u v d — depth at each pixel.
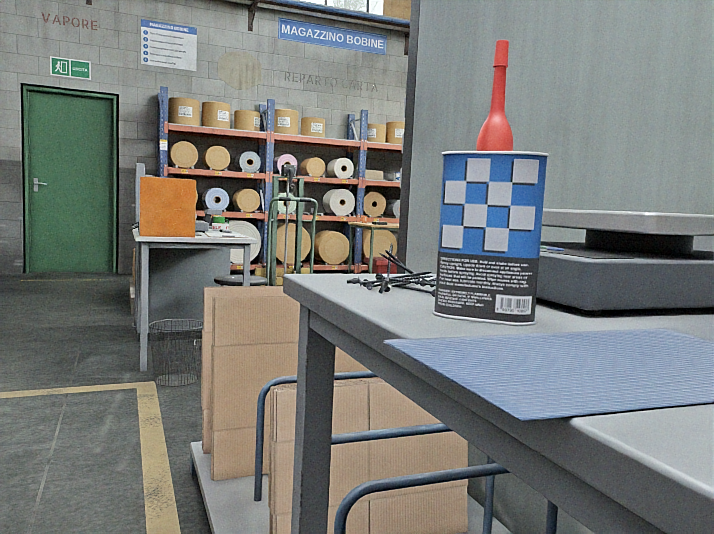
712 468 0.268
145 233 3.201
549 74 1.544
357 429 1.509
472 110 1.878
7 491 1.935
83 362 3.393
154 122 7.112
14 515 1.797
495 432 0.427
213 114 6.915
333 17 7.610
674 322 0.634
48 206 6.877
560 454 0.328
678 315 0.681
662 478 0.267
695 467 0.268
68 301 5.221
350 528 1.495
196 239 3.277
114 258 7.113
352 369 2.012
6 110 6.558
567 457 0.323
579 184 1.438
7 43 6.499
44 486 1.973
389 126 7.848
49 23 6.619
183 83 7.185
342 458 1.492
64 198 6.927
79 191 6.976
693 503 0.254
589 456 0.308
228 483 1.826
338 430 1.490
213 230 4.006
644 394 0.367
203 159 7.044
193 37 7.170
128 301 5.345
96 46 6.807
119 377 3.145
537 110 1.586
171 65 7.113
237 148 7.499
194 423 2.554
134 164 7.080
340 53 7.860
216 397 1.843
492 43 1.782
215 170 6.888
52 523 1.760
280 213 7.227
